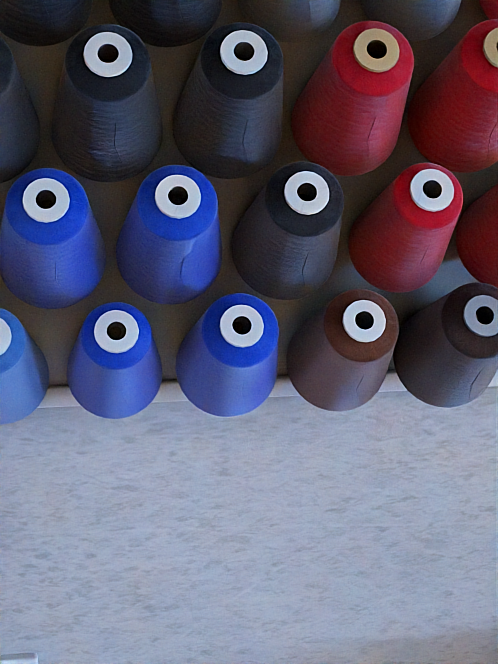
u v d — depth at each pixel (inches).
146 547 40.11
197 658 41.86
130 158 32.47
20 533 39.38
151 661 41.68
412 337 35.63
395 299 37.47
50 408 37.99
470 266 35.62
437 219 32.06
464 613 42.52
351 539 40.93
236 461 39.40
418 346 35.20
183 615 41.19
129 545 40.01
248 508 40.05
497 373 38.51
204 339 32.78
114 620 40.94
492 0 32.95
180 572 40.59
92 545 39.85
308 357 34.76
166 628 41.29
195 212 31.31
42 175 31.22
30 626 40.64
